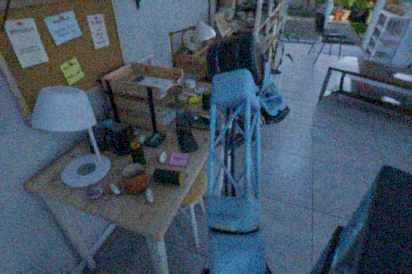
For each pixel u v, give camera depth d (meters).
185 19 1.917
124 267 1.371
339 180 1.926
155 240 0.803
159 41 1.625
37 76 0.877
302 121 2.661
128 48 1.338
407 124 2.606
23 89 0.840
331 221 1.616
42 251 1.082
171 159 1.013
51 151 1.014
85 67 1.073
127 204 0.833
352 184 1.890
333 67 2.819
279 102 0.838
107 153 1.062
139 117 1.189
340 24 7.120
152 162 1.012
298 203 1.740
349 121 2.659
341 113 2.804
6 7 0.678
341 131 2.498
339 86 3.045
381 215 0.236
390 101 2.704
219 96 0.484
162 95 1.085
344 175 1.972
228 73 0.485
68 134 1.078
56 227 1.128
